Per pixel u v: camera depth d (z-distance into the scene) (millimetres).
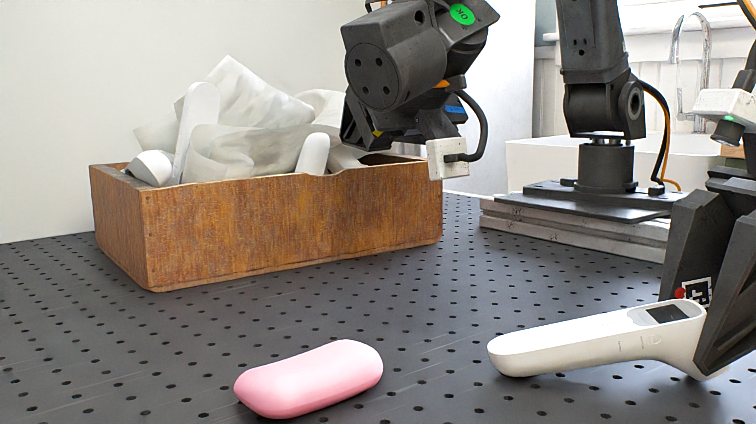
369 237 758
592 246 762
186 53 965
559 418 386
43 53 853
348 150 815
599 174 800
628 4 2256
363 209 748
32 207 869
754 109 393
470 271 687
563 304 581
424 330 526
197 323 552
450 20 553
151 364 472
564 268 692
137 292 639
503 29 2250
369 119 634
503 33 2252
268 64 1047
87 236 885
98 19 887
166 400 417
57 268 730
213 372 457
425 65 520
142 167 635
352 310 576
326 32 1104
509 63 2291
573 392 418
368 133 631
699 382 429
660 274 665
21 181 857
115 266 733
